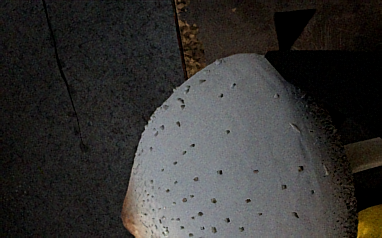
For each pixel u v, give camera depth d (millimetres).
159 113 88
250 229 76
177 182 78
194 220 78
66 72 1186
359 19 318
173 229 82
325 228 76
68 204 1415
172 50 1150
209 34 332
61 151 1318
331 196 75
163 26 1115
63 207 1422
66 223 1453
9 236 1497
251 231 76
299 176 73
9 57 1156
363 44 328
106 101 1232
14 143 1307
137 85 1205
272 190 73
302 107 75
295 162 72
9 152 1324
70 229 1464
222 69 83
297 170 72
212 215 77
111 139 1293
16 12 1081
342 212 78
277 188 73
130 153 1315
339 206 77
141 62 1170
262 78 77
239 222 76
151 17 1101
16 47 1140
